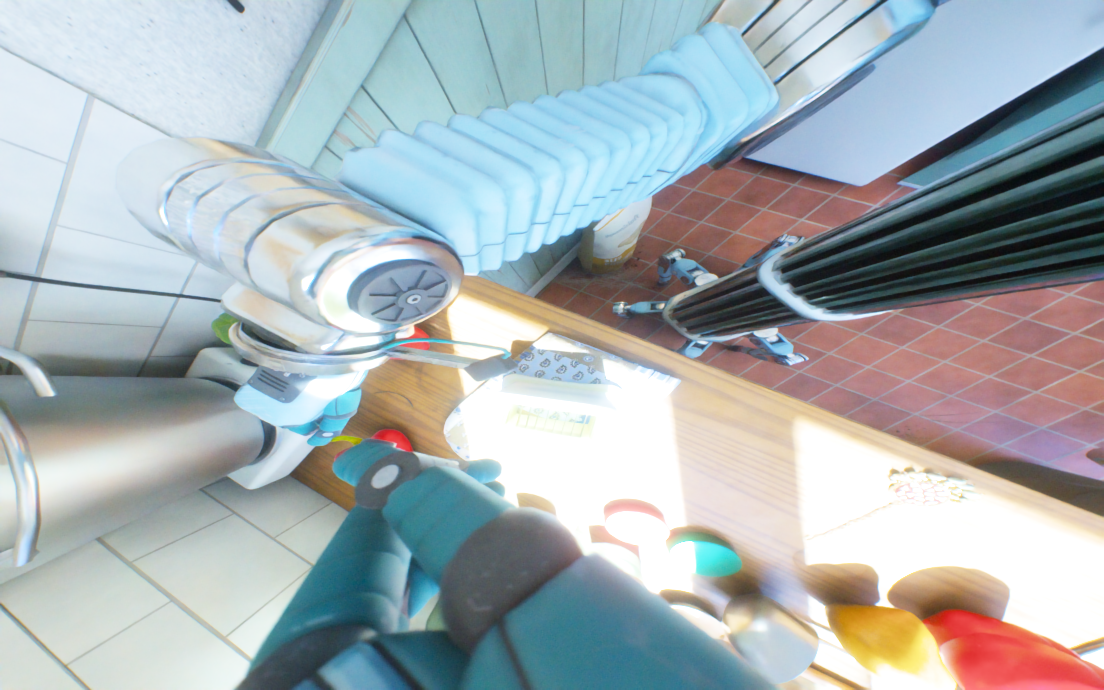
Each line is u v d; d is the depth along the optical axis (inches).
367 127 10.57
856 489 8.70
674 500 10.17
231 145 2.42
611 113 3.96
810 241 14.81
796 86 4.97
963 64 20.17
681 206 38.22
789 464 9.07
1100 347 30.39
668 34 17.21
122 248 8.80
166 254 9.65
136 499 7.38
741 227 36.87
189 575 9.62
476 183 2.98
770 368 38.44
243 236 2.20
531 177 3.22
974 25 18.36
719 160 6.76
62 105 6.27
